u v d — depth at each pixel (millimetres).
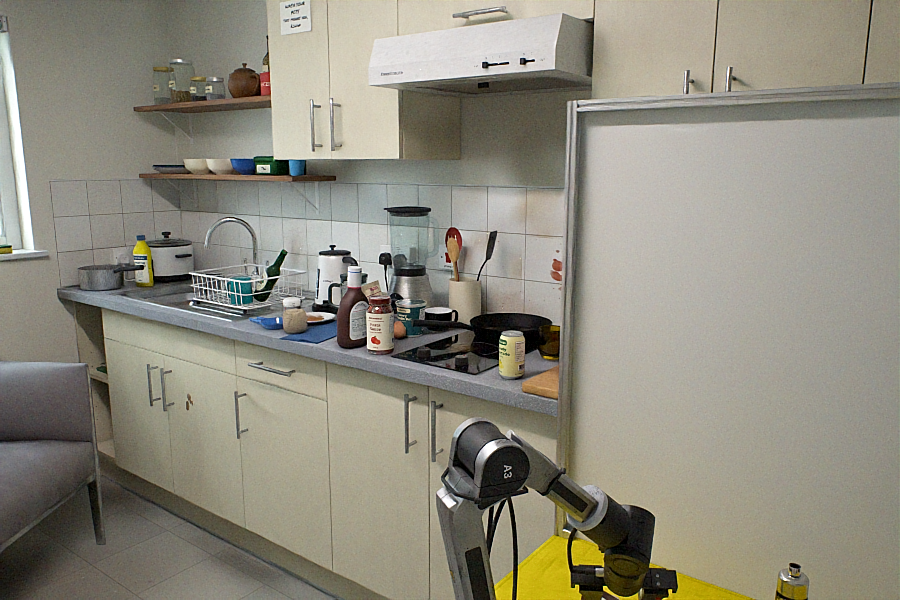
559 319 2283
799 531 1153
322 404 2162
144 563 2569
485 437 796
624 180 1241
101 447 3199
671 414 1255
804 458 1131
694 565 1272
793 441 1137
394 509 2041
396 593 2090
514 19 1857
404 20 2074
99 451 3166
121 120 3194
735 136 1120
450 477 826
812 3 1443
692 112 1154
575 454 1387
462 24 1956
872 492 1079
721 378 1192
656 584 995
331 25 2252
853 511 1099
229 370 2431
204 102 2870
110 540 2726
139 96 3248
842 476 1101
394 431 1992
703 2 1569
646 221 1229
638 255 1247
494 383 1736
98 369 3163
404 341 2147
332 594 2377
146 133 3296
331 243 2869
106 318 2900
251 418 2396
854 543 1105
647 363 1268
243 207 3177
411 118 2189
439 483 1918
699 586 1251
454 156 2390
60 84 2967
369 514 2109
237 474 2498
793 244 1093
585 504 850
